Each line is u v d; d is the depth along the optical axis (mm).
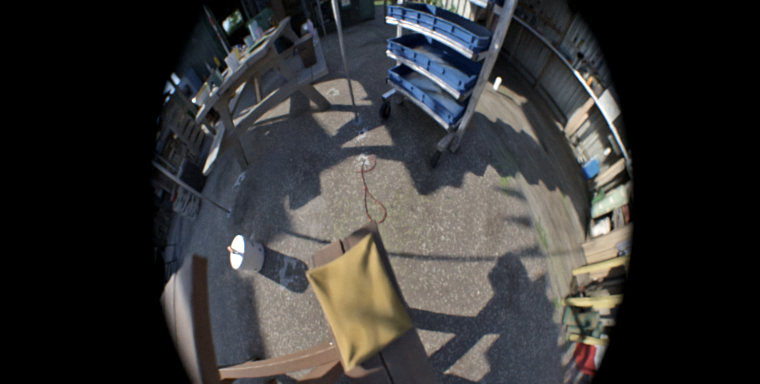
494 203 907
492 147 1086
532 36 1289
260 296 682
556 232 804
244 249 597
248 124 792
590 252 573
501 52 2168
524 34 1424
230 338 518
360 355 263
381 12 3021
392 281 363
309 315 679
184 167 641
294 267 769
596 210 607
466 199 917
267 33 605
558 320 546
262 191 952
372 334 276
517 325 613
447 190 939
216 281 653
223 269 702
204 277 99
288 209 898
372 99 1262
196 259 91
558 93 1318
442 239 833
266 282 720
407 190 939
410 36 747
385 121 1151
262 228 846
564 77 1056
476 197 922
